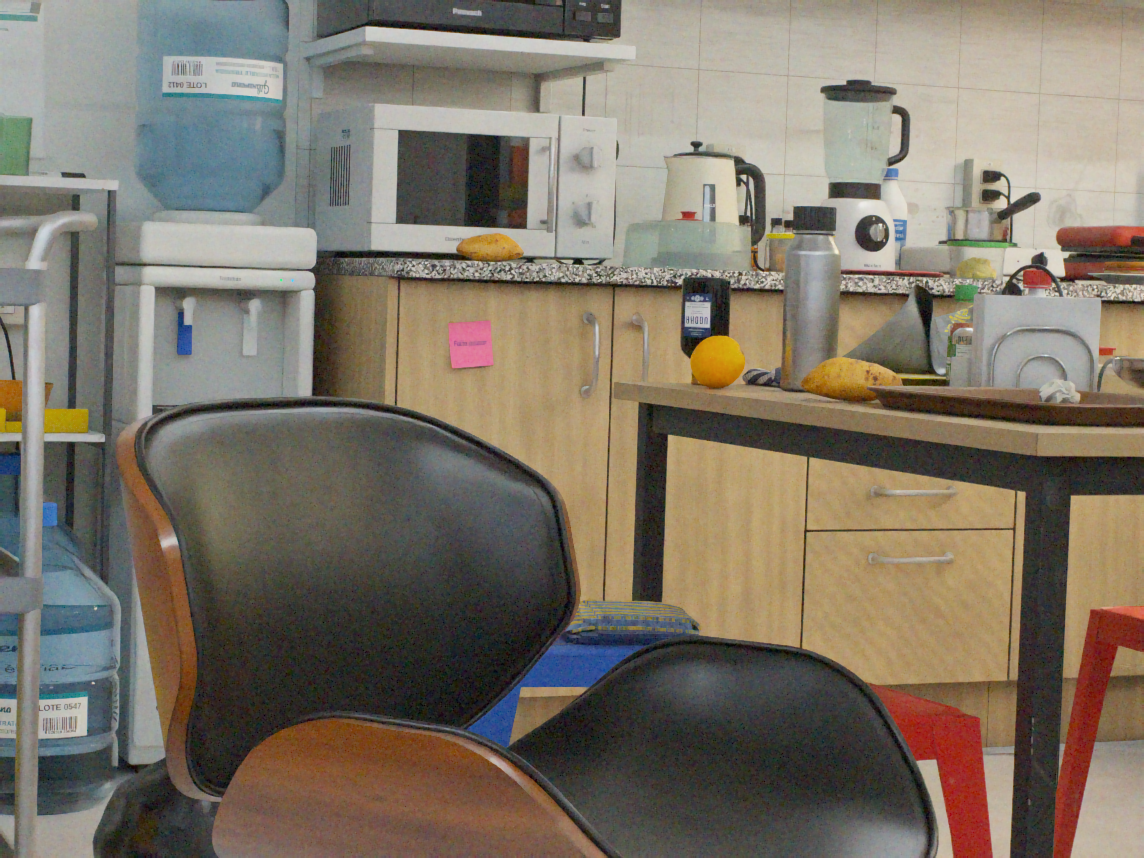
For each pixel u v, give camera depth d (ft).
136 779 10.421
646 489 10.382
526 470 7.089
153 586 5.696
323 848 5.585
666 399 9.988
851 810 6.285
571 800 6.328
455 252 14.162
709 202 14.870
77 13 14.550
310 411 6.691
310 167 15.127
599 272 13.733
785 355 10.050
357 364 13.908
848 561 14.612
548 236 14.373
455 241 14.157
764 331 14.296
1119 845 12.836
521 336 13.723
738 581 14.343
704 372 10.028
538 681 9.116
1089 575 15.268
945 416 8.319
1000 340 9.431
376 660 6.647
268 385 14.277
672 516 14.153
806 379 9.218
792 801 6.324
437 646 6.846
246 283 13.815
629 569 14.072
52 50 14.509
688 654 6.796
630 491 14.041
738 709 6.637
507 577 6.989
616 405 13.971
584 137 14.416
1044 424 7.987
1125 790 14.300
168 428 6.132
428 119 14.044
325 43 14.599
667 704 6.729
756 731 6.575
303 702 6.373
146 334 13.627
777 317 14.322
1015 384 9.479
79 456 14.734
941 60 16.759
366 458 6.797
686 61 16.038
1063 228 16.455
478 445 7.088
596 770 6.570
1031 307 9.472
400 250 14.035
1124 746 15.705
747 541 14.348
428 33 14.012
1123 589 15.371
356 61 15.192
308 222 15.146
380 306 13.520
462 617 6.915
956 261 15.475
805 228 9.991
